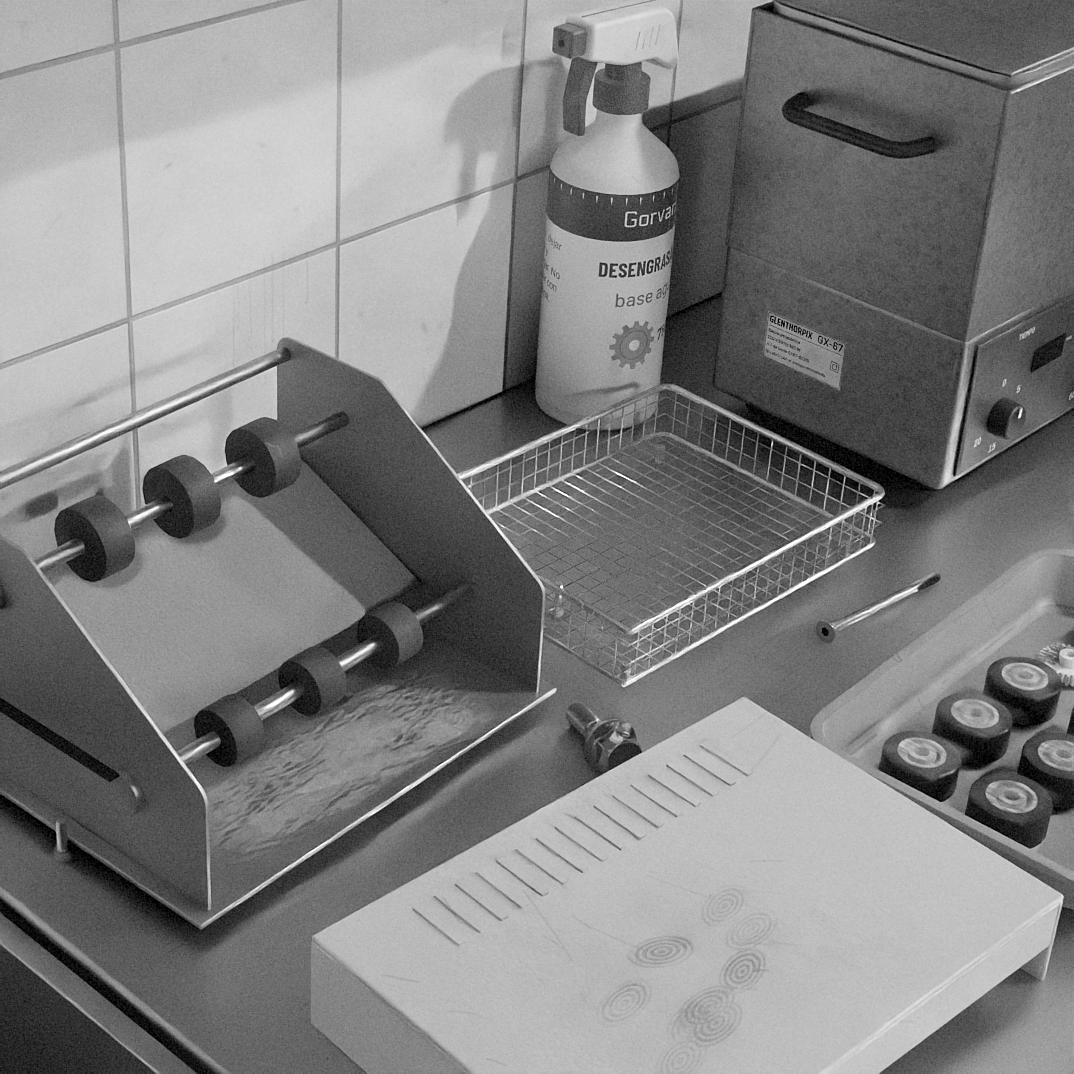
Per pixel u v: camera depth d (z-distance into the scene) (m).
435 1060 0.868
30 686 1.004
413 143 1.272
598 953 0.911
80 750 0.984
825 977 0.907
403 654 1.087
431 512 1.132
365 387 1.129
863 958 0.918
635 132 1.318
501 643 1.136
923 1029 0.913
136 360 1.176
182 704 1.049
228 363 1.230
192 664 1.067
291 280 1.241
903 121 1.246
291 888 1.009
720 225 1.546
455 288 1.353
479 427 1.392
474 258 1.356
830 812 1.000
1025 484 1.370
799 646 1.202
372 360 1.322
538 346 1.402
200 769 1.062
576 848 0.968
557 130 1.367
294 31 1.167
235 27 1.135
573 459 1.364
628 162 1.311
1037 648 1.212
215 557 1.116
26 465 1.040
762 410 1.402
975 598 1.199
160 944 0.973
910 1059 0.940
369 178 1.256
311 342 1.274
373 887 1.013
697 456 1.352
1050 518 1.336
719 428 1.409
